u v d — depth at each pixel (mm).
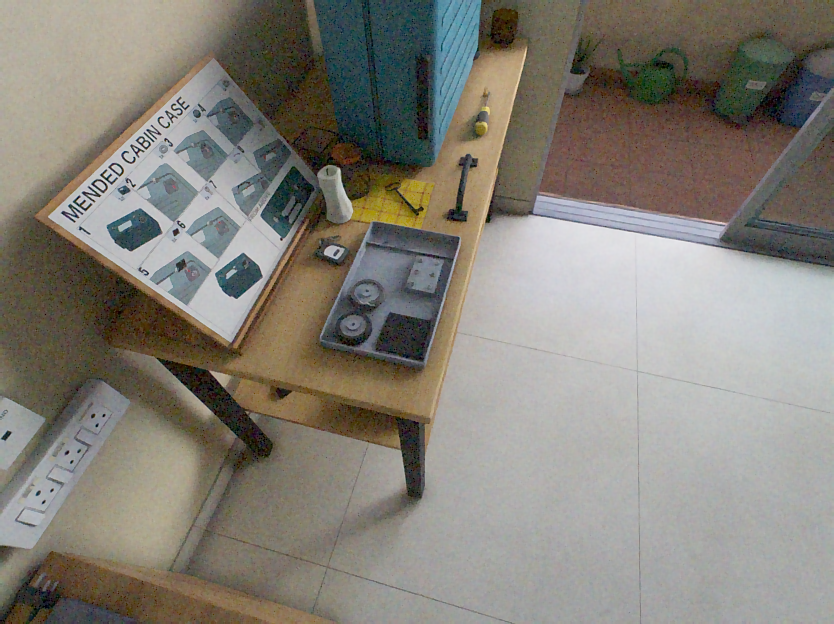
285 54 1205
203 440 1205
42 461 722
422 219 957
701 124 2424
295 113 1185
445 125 1055
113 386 867
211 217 762
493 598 1201
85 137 709
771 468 1391
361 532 1293
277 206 880
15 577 749
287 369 757
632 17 2378
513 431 1461
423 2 752
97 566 768
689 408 1504
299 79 1302
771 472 1385
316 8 806
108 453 890
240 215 809
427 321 801
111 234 634
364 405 731
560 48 1445
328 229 943
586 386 1550
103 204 630
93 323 794
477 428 1467
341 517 1316
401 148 1001
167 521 1125
